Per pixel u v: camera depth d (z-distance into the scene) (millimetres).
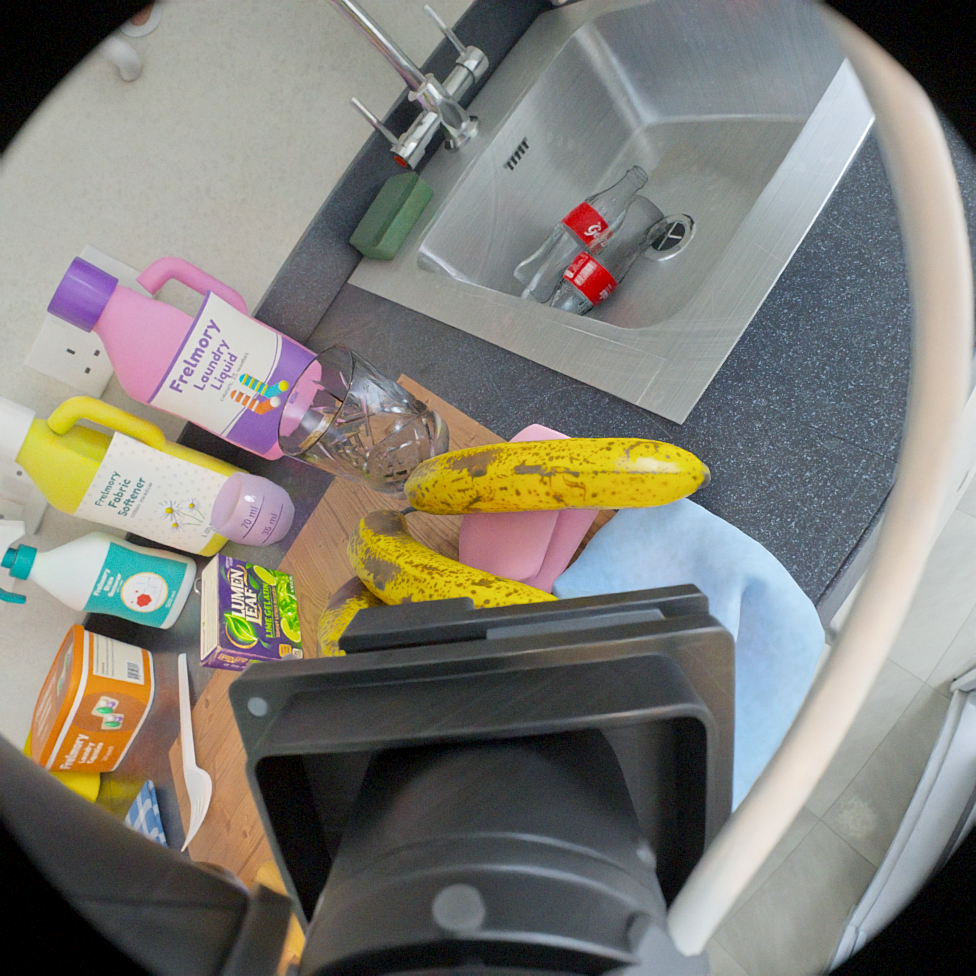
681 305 468
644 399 284
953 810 594
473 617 120
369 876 64
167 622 581
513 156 536
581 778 81
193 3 412
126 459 467
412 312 487
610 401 301
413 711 91
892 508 53
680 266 485
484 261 574
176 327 434
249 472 598
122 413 467
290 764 100
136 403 564
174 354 440
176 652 560
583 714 84
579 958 51
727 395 255
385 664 103
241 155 513
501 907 54
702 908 54
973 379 203
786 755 55
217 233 535
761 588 195
